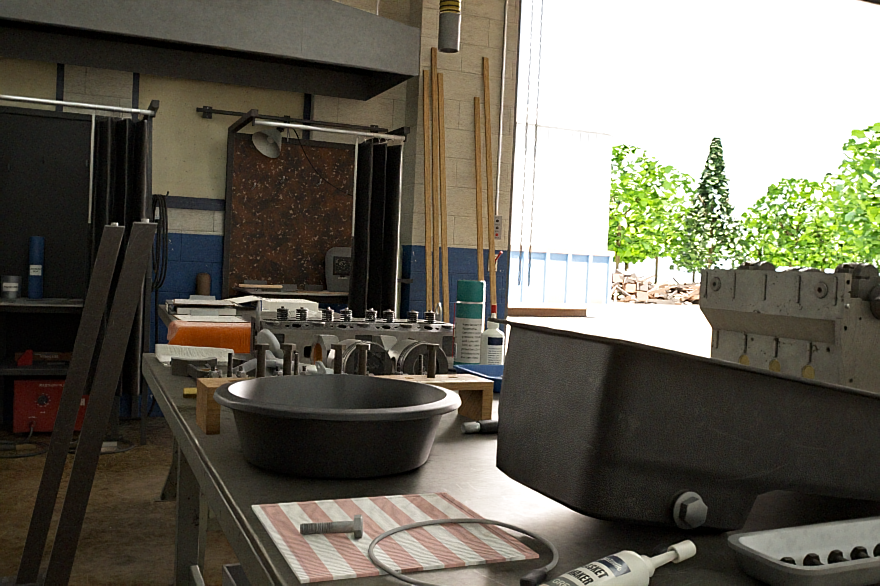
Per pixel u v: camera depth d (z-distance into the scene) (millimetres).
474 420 1274
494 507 817
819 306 1872
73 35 5033
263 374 1157
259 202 5623
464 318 1896
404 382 1089
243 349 2651
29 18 4183
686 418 705
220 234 5582
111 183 4508
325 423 864
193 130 5593
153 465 4218
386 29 4928
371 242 5182
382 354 1477
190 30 4493
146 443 4694
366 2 5906
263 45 4650
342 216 5855
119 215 4566
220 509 860
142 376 4641
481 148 6036
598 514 689
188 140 5583
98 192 4555
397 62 4965
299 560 641
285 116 5635
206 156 5634
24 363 4715
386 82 5535
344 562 641
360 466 886
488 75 5985
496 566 655
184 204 5462
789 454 757
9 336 5062
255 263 5631
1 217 5015
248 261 5612
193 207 5486
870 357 1853
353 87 5884
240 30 4597
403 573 631
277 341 1730
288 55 4688
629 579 576
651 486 703
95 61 5217
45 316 5136
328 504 791
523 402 794
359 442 876
